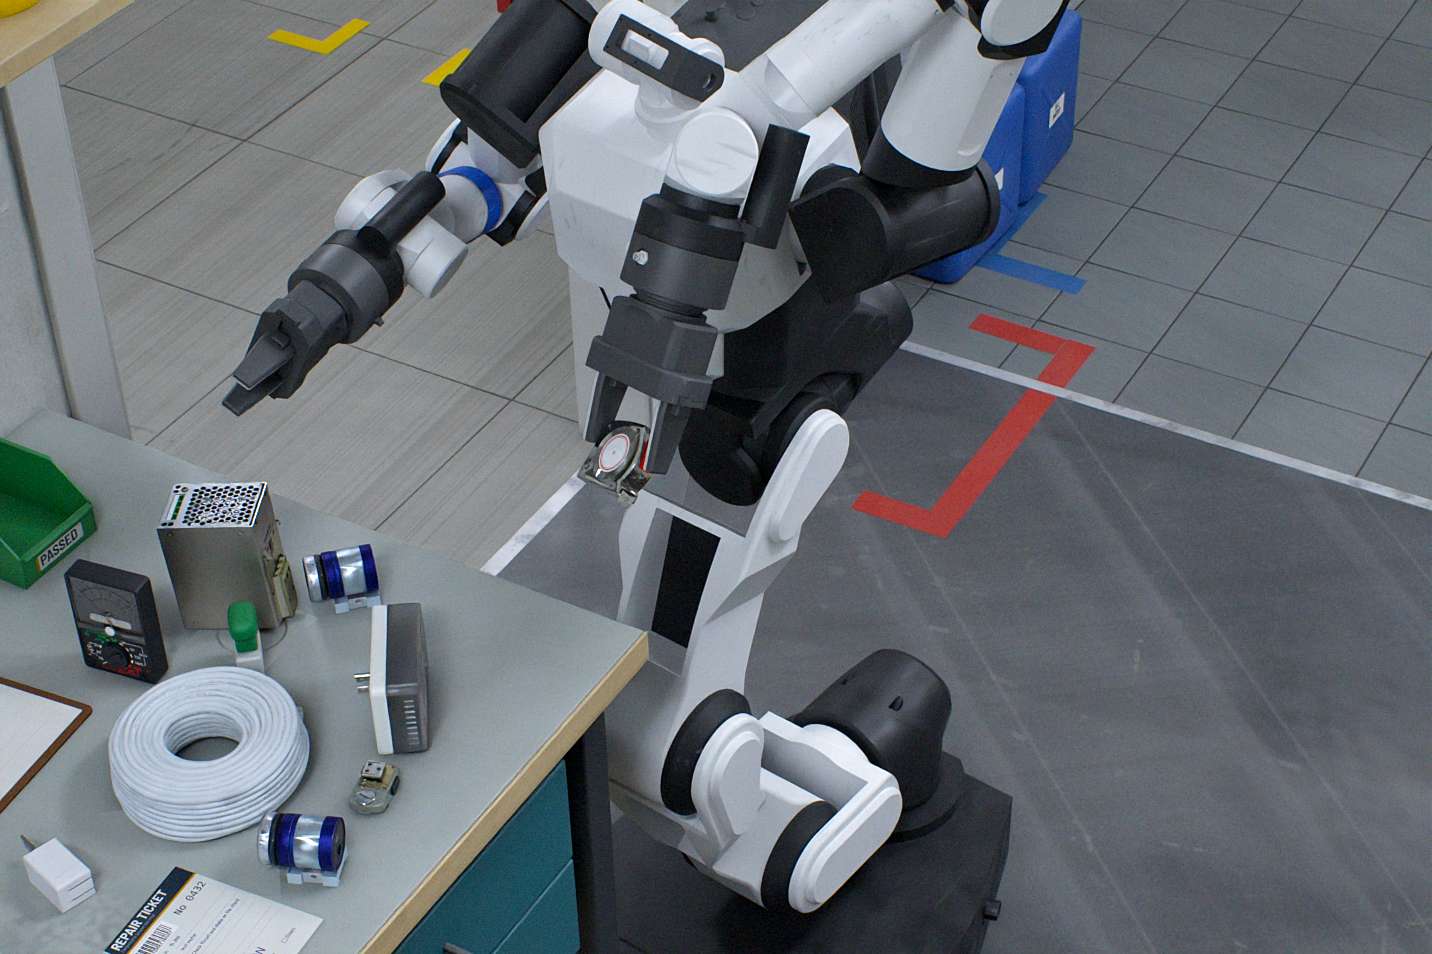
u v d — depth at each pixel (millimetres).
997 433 4054
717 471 2575
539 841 2401
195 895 2140
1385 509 3881
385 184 2453
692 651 2582
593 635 2386
